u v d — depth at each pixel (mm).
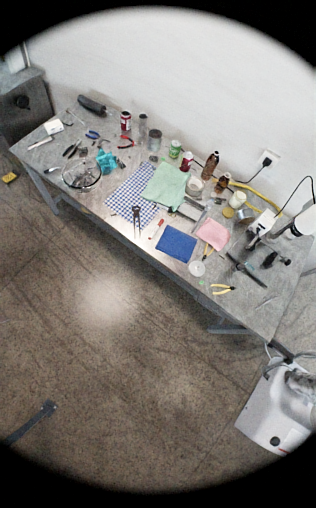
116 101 1396
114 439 1377
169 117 1252
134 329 1665
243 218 1081
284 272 1077
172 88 1086
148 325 1685
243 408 1493
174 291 1799
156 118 1316
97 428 1394
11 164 2112
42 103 1679
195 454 1377
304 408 1360
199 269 1005
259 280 1027
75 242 1874
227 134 1110
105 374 1532
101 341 1612
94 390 1486
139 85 1189
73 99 1638
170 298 1776
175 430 1432
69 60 1316
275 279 1058
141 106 1309
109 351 1592
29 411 1383
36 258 1791
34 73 1442
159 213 1131
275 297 1024
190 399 1518
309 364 1669
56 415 1396
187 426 1448
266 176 1155
